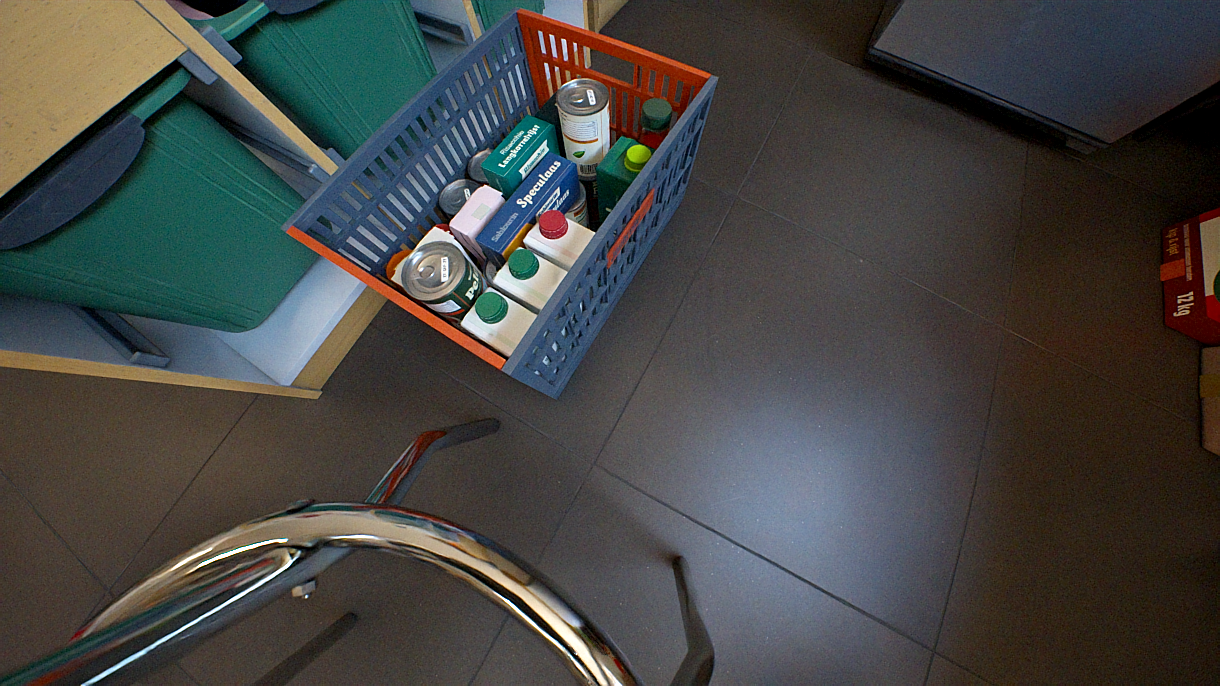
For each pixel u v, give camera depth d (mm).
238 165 309
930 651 397
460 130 447
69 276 241
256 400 497
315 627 407
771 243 577
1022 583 418
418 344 524
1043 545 432
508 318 336
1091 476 458
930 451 473
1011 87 588
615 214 316
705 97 370
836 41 751
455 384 505
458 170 483
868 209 601
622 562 434
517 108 521
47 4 172
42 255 224
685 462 472
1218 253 502
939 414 489
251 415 490
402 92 435
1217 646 390
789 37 753
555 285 346
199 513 447
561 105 376
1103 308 542
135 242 267
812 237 581
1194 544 428
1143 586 413
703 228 585
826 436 481
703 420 489
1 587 413
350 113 389
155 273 289
